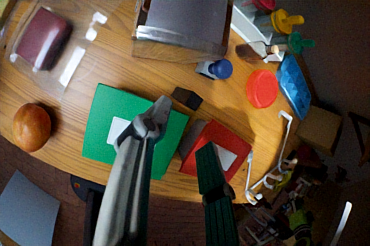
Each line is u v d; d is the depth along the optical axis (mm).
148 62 232
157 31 111
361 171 632
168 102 124
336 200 2683
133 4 181
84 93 203
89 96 209
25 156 722
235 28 266
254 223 3148
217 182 114
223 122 341
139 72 232
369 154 181
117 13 177
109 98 166
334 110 441
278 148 498
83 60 184
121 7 175
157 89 256
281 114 435
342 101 346
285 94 383
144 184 51
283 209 3799
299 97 421
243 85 329
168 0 103
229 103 330
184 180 354
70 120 205
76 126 213
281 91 387
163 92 262
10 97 120
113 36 191
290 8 206
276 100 400
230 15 130
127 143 67
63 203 1020
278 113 425
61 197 996
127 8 180
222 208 98
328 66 279
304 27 230
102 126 173
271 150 478
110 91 163
